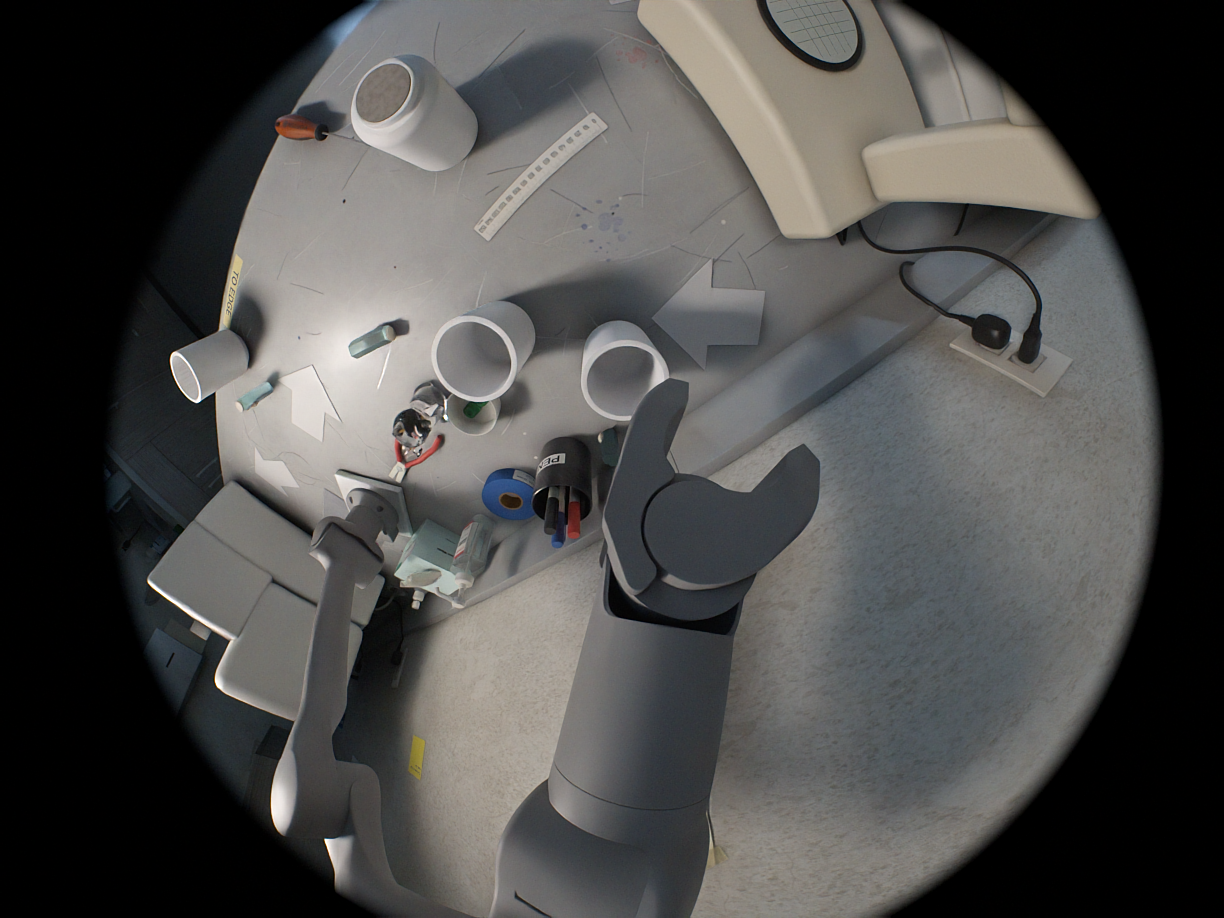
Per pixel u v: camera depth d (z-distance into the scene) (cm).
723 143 17.7
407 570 40.3
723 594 9.9
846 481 20.9
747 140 15.2
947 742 6.0
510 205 19.7
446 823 16.4
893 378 22.4
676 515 10.3
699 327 30.2
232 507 26.3
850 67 7.2
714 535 10.0
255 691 15.7
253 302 15.9
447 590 45.5
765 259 25.7
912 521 15.3
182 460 37.8
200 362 11.4
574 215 21.5
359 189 14.3
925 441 17.3
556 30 8.8
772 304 29.1
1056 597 5.4
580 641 27.7
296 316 19.5
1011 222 14.0
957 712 6.7
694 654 8.2
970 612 9.4
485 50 9.0
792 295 28.5
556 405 34.2
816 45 6.4
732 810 10.2
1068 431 7.7
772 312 29.8
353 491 34.7
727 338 31.3
